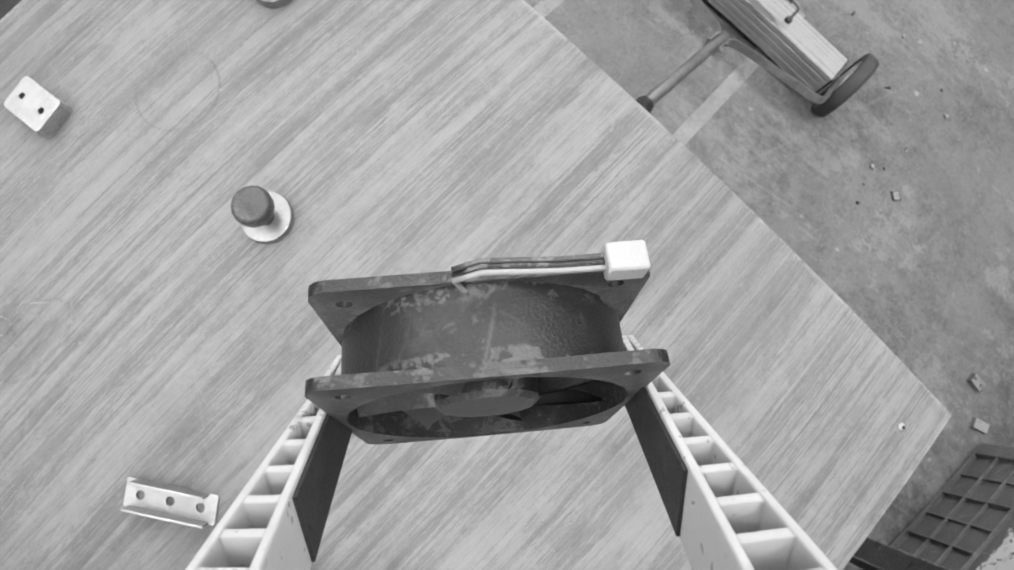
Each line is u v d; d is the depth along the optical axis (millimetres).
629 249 121
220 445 321
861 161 1290
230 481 319
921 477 1191
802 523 342
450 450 332
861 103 1314
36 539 303
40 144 337
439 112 361
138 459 316
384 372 117
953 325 1251
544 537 329
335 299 128
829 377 357
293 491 112
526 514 330
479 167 358
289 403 328
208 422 323
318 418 136
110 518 309
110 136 342
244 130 350
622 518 334
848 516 345
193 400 324
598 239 358
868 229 1266
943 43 1366
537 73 371
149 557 308
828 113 1208
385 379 117
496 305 126
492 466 332
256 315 334
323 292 124
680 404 135
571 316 131
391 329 129
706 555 104
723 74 1292
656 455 132
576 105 370
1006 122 1349
